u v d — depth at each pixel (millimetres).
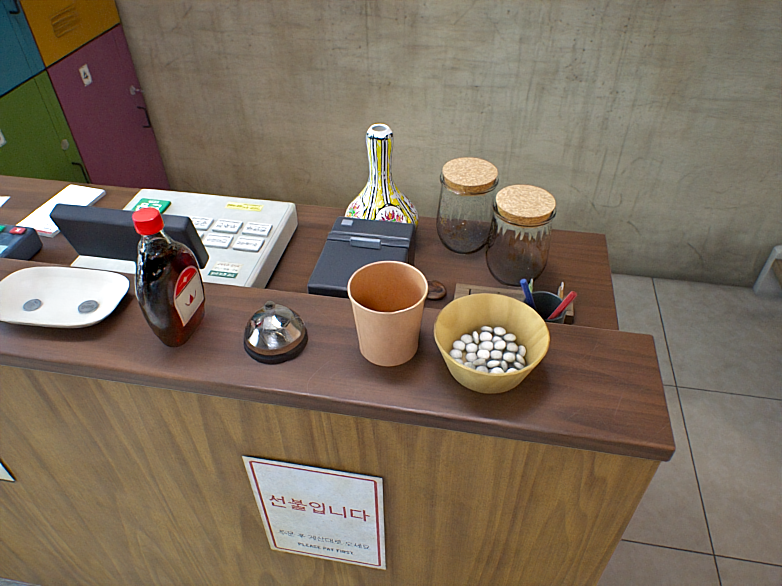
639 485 751
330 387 734
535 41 1975
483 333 769
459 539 927
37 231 1192
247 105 2319
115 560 1253
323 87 2214
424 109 2200
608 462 731
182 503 1017
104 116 2131
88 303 840
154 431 875
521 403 714
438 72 2101
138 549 1190
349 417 765
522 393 726
